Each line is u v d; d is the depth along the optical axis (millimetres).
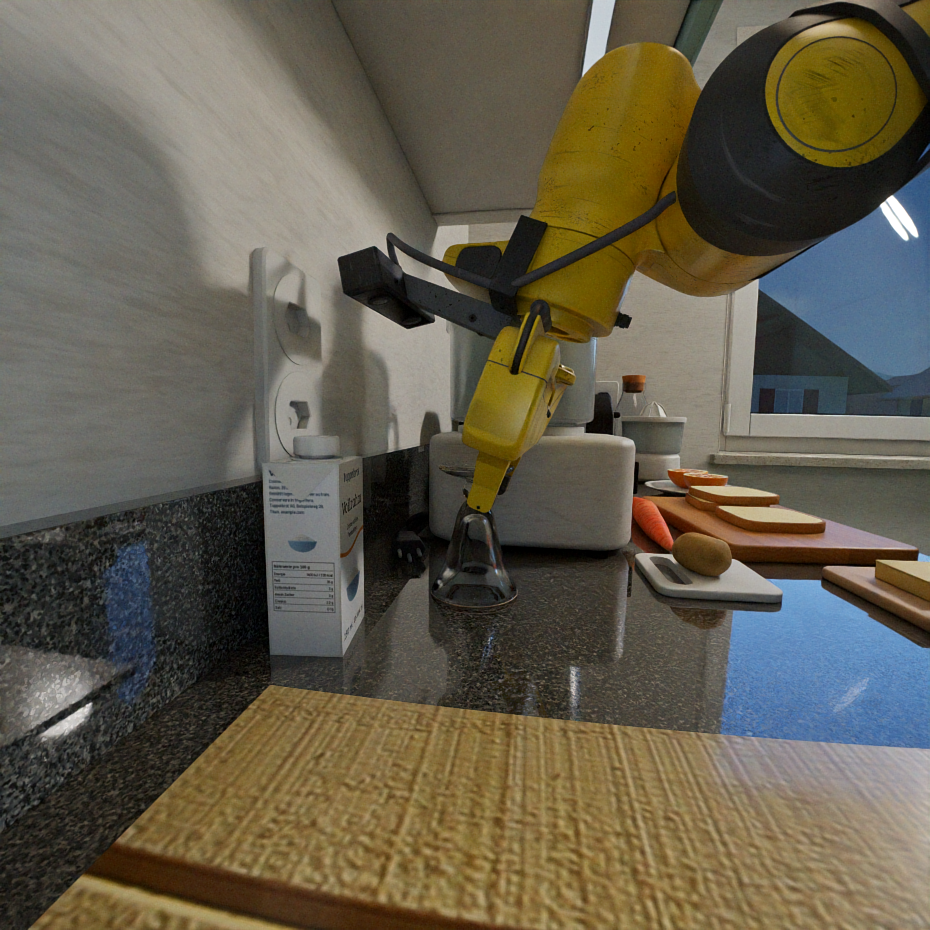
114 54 186
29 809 145
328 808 151
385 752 179
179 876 125
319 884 124
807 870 127
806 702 215
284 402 324
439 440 481
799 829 142
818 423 1249
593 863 132
